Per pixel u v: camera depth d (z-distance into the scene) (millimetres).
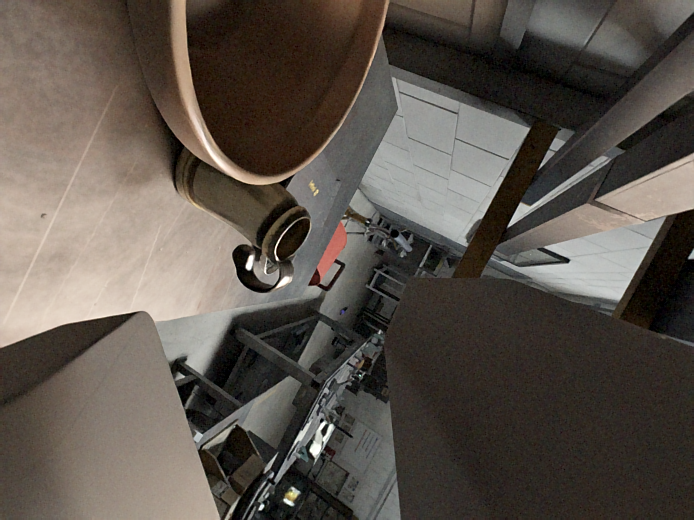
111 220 365
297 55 408
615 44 601
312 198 748
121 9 283
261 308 3282
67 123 287
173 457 58
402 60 828
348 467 9506
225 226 548
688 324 592
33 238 306
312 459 9051
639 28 552
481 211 2237
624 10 536
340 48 411
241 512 1868
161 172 393
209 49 361
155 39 196
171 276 490
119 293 421
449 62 802
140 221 399
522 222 602
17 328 331
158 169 387
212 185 388
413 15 782
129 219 384
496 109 794
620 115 407
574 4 567
